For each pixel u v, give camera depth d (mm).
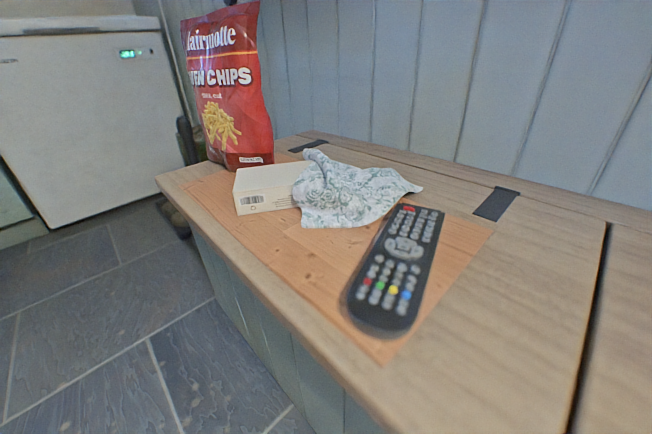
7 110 929
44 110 998
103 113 1130
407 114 501
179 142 1181
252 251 282
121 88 1142
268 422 522
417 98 474
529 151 378
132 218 1264
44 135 1023
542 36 320
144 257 1001
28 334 723
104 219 1272
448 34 397
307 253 274
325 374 291
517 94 363
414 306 191
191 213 361
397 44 462
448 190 375
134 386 593
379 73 510
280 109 796
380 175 357
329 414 342
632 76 277
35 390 590
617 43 276
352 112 597
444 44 407
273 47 710
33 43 916
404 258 233
